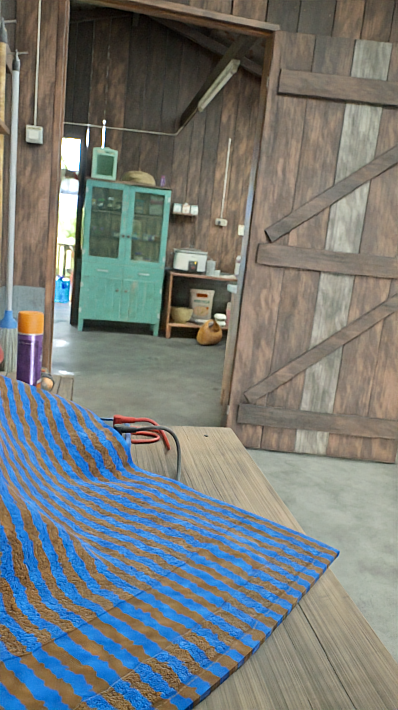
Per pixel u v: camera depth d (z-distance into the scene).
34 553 0.322
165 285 6.119
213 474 0.520
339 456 2.797
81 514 0.405
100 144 5.708
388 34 2.530
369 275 2.586
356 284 2.614
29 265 2.436
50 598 0.310
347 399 2.734
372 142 2.480
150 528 0.401
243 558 0.371
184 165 5.928
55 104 2.308
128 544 0.377
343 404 2.739
